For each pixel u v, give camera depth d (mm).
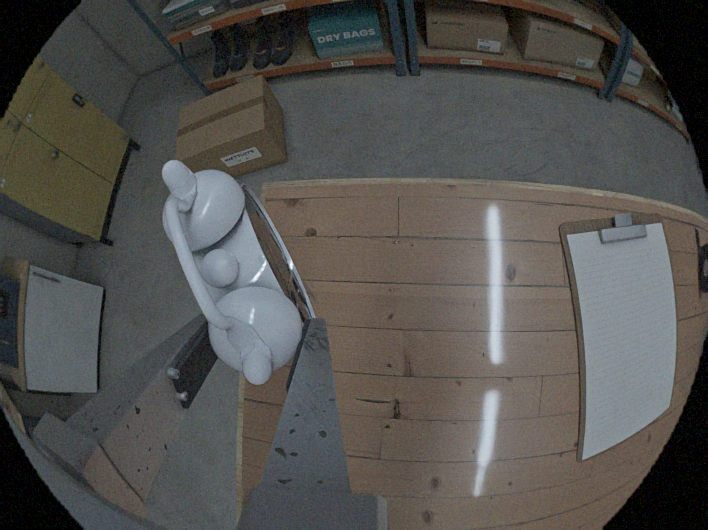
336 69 1505
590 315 331
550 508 279
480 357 357
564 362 331
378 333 388
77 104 1109
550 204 378
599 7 758
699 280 272
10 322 790
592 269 343
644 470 225
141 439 59
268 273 95
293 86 1530
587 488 270
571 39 941
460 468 329
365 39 1261
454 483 325
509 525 288
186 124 1280
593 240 350
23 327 874
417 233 407
